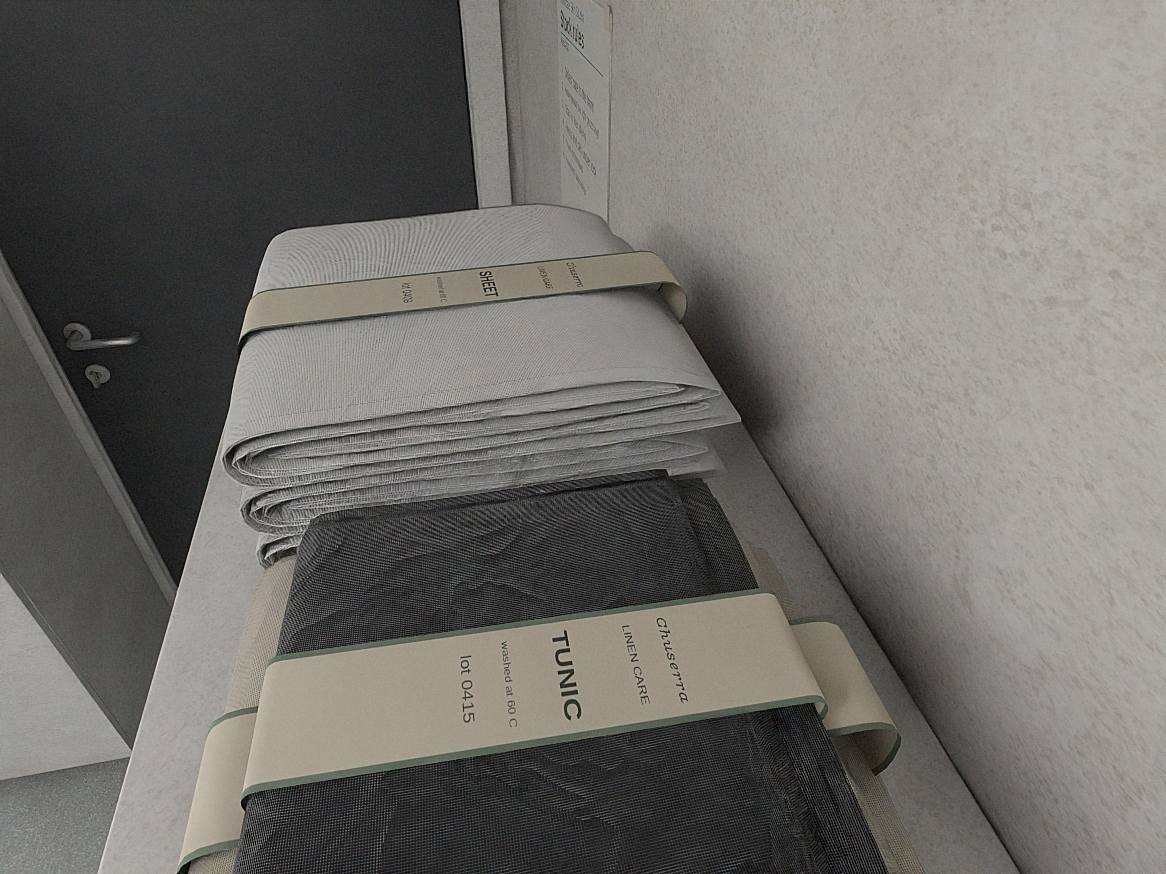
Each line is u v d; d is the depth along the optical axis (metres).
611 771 0.223
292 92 1.414
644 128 0.675
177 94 1.378
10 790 1.860
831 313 0.388
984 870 0.294
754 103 0.445
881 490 0.362
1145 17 0.202
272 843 0.208
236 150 1.456
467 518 0.306
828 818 0.220
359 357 0.384
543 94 1.203
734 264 0.508
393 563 0.287
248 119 1.427
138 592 1.953
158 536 1.993
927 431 0.320
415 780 0.222
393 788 0.220
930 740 0.337
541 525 0.303
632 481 0.325
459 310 0.427
